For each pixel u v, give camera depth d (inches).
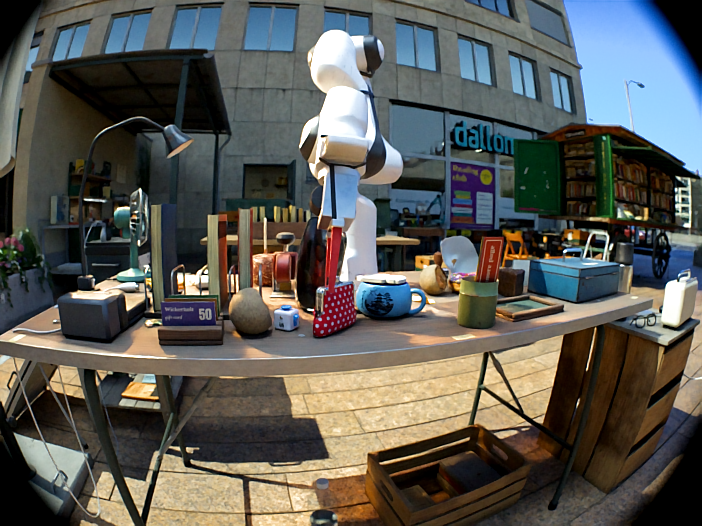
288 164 329.86
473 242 345.84
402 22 347.50
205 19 295.19
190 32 293.23
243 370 17.73
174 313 19.08
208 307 19.70
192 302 19.38
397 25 348.32
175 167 123.50
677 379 32.49
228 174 316.06
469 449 44.28
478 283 23.03
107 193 182.15
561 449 41.45
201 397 30.17
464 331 22.85
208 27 297.57
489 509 32.05
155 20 274.43
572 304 28.75
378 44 33.80
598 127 169.66
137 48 279.59
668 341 26.47
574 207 202.73
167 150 30.52
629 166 173.71
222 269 26.08
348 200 22.35
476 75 376.86
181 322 19.25
